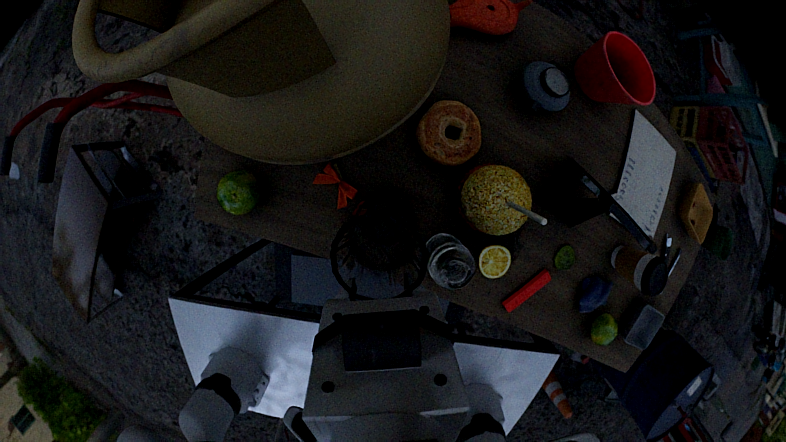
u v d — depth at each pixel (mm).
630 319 365
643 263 253
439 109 251
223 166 323
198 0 65
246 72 85
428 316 136
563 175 290
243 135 149
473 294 397
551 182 298
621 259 304
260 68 85
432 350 128
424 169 315
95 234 906
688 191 221
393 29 98
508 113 261
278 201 349
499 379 592
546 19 165
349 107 138
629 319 368
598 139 249
